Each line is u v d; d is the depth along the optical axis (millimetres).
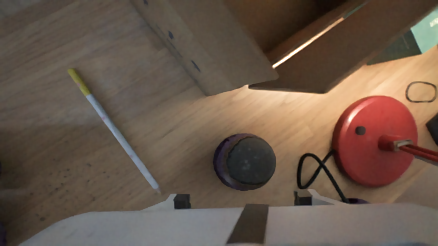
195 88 321
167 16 220
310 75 148
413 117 412
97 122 291
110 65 291
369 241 96
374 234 100
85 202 293
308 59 176
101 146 294
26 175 274
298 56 195
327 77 133
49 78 274
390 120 392
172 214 130
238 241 83
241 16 328
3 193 269
